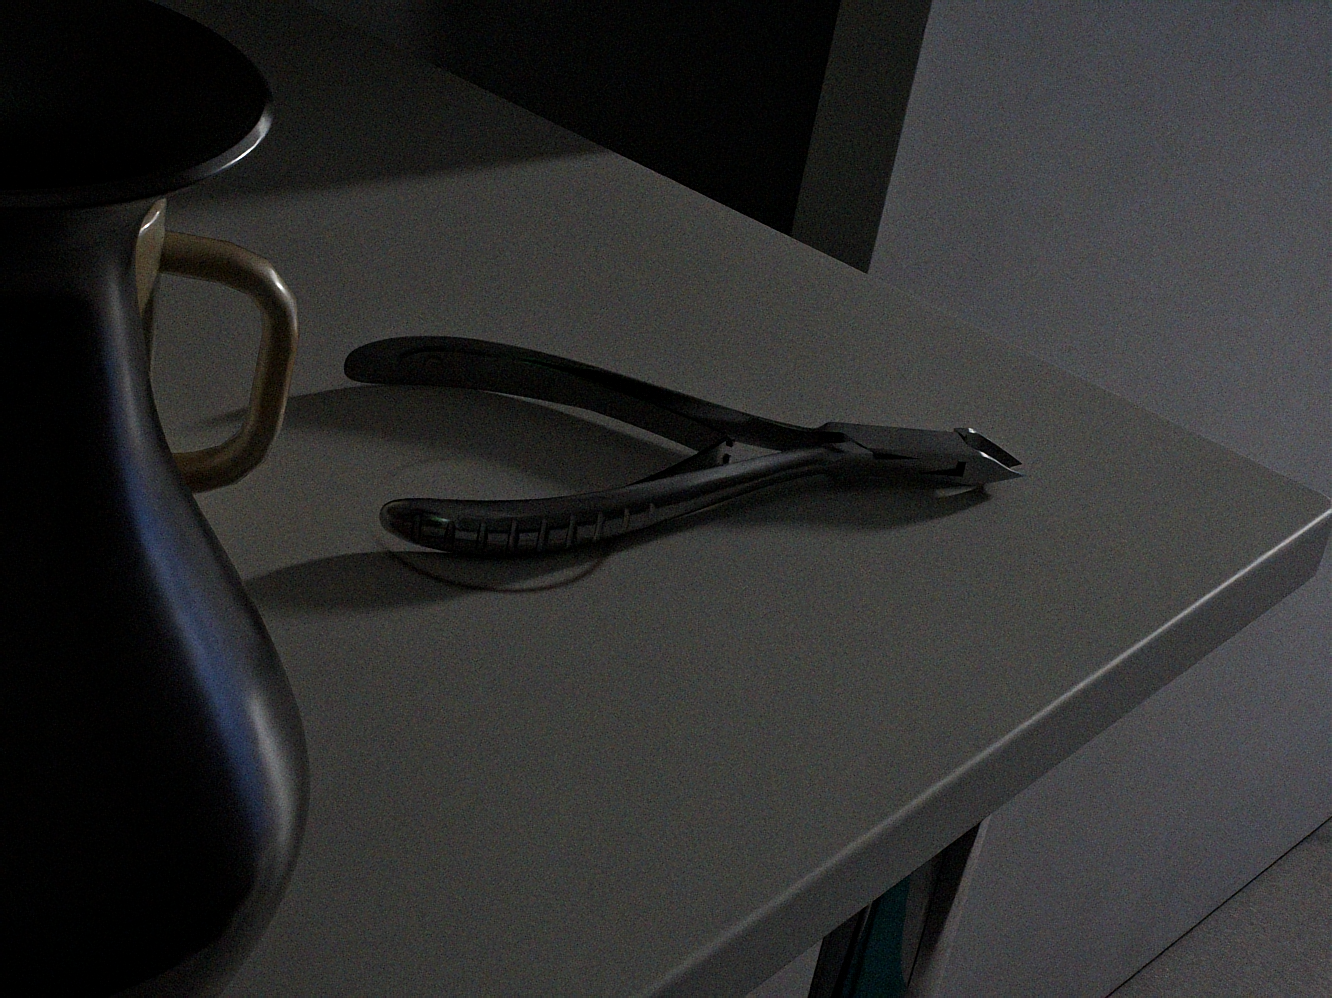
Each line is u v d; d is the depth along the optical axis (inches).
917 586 24.98
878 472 26.43
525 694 22.36
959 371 29.37
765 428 26.61
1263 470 28.29
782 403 28.00
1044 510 26.73
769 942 20.52
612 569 24.42
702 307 29.87
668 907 20.08
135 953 15.85
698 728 22.30
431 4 51.72
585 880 20.22
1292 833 70.25
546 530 24.15
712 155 62.66
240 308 28.09
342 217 30.60
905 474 26.58
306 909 19.43
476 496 25.25
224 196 30.63
